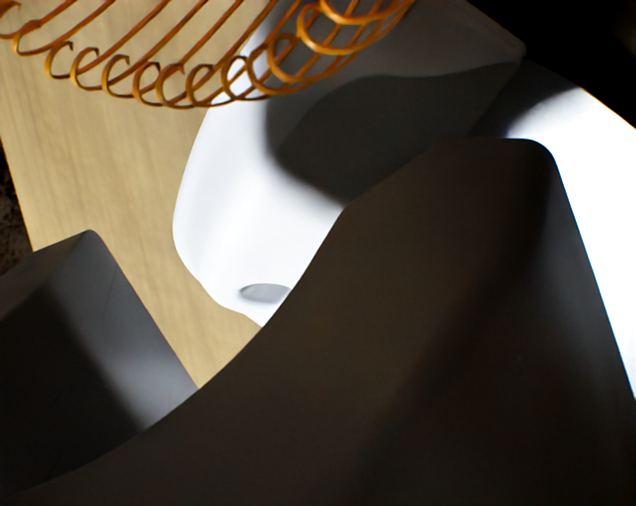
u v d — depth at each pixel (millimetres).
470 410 100
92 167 302
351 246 123
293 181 206
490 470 103
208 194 228
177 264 305
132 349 177
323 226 221
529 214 122
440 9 174
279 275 239
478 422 101
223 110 214
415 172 140
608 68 180
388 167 202
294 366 104
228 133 214
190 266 259
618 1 170
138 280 324
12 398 147
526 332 111
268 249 229
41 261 169
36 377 152
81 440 158
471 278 107
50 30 274
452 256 113
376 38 67
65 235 336
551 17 181
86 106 285
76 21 265
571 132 181
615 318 207
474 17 175
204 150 226
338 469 89
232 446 97
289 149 198
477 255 111
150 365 182
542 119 182
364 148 196
